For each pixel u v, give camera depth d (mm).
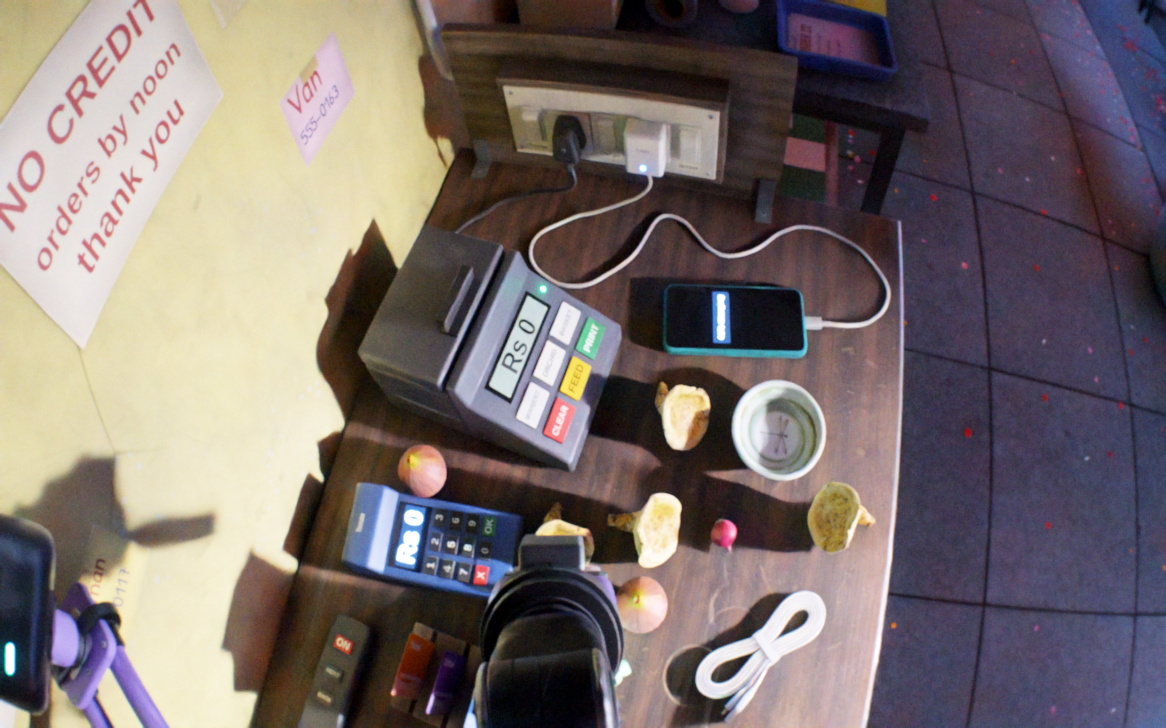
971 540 1265
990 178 1708
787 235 758
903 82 810
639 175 810
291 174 547
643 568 609
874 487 613
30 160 266
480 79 742
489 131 814
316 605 621
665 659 568
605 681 208
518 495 655
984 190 1690
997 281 1548
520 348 645
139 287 389
